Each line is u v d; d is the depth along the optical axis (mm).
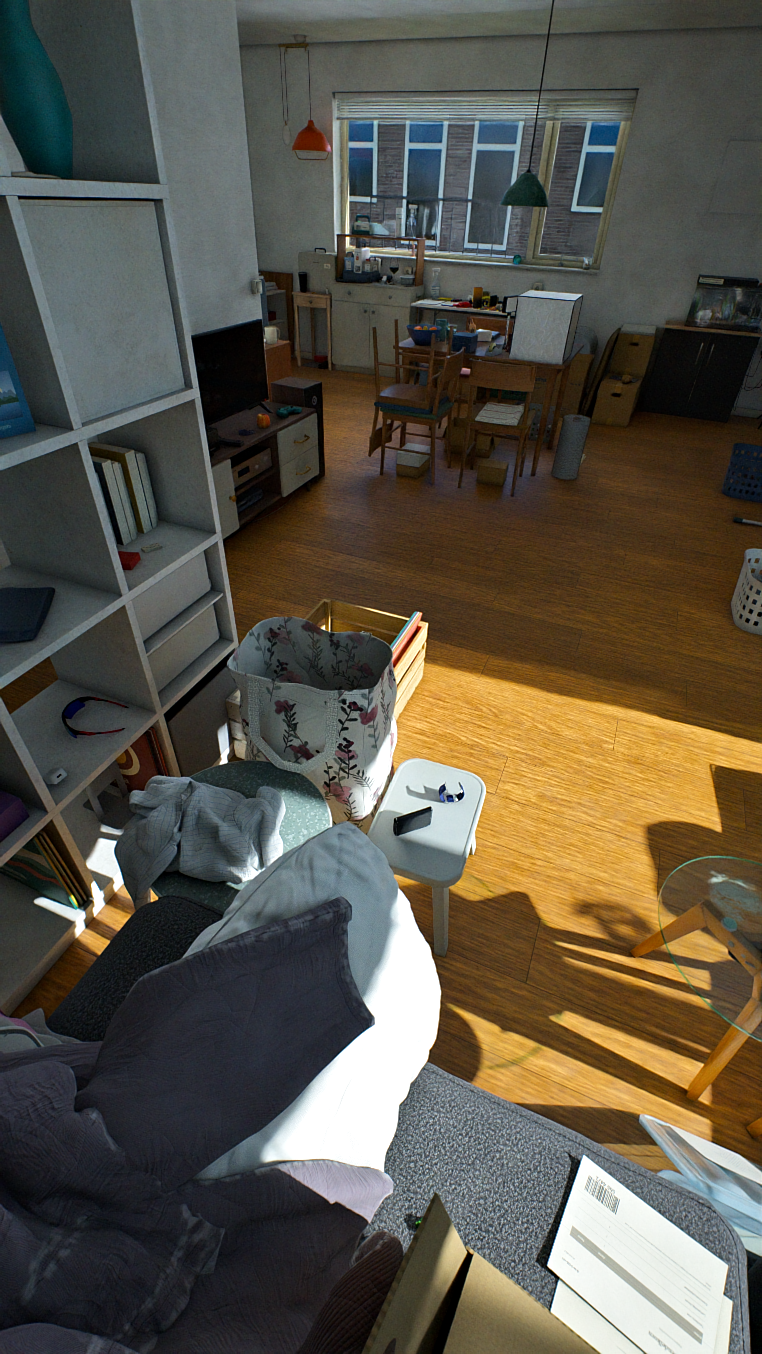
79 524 1278
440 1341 733
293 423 3456
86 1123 534
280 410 3494
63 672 1666
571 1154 909
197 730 1808
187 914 919
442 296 6208
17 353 1074
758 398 5675
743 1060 1391
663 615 2904
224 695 1899
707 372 5397
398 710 2239
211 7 2761
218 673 1836
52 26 1072
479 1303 534
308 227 6318
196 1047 611
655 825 1913
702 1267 813
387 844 1435
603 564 3296
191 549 1553
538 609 2907
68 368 1105
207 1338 509
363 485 4077
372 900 824
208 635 1800
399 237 5865
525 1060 1376
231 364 3195
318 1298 628
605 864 1793
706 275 5175
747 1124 1294
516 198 3926
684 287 5410
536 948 1583
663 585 3135
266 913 730
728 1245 838
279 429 3337
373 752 1351
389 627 2367
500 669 2524
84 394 1152
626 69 4763
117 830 1743
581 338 5452
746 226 5021
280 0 4264
